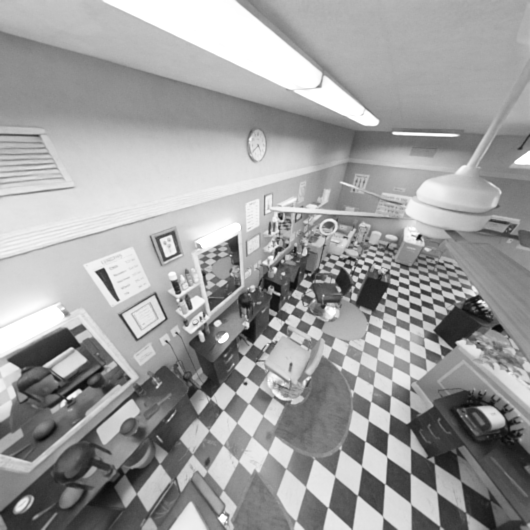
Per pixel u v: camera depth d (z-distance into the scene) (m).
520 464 1.563
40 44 0.786
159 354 1.931
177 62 0.923
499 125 0.520
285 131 2.499
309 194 4.045
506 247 4.897
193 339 2.295
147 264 1.500
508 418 1.735
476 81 0.951
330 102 1.277
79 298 1.195
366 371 2.851
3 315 0.949
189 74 1.102
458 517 1.764
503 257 0.447
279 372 2.063
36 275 1.000
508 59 0.703
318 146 3.591
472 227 0.585
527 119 1.976
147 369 1.863
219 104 1.563
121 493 1.788
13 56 0.745
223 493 1.817
